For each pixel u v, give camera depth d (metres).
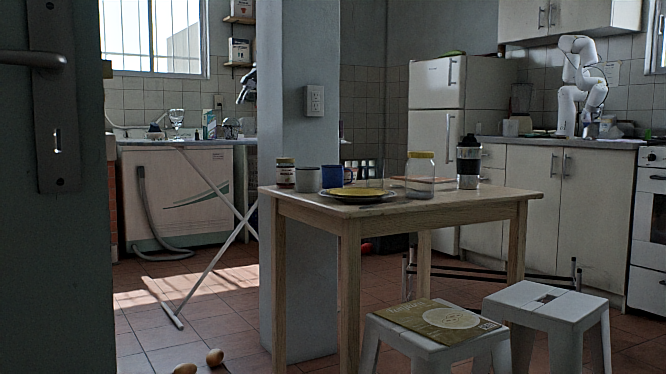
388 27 5.171
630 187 2.616
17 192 0.511
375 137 5.270
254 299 2.886
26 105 0.507
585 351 2.262
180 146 2.481
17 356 0.527
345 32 4.964
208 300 2.865
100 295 0.563
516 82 3.809
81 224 0.546
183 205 3.876
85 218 0.547
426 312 1.449
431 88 3.779
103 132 0.547
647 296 2.584
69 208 0.538
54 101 0.515
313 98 1.995
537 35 3.355
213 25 4.324
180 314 2.657
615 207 2.688
